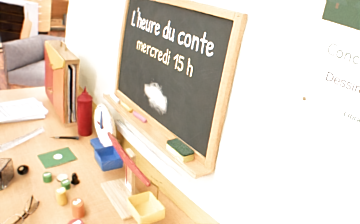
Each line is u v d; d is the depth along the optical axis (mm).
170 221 891
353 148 565
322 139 607
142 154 1057
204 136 813
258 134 711
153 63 931
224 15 704
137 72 1004
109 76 1199
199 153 834
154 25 908
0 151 918
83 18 1387
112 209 852
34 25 4521
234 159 772
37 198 773
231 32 697
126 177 895
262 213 735
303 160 641
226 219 795
